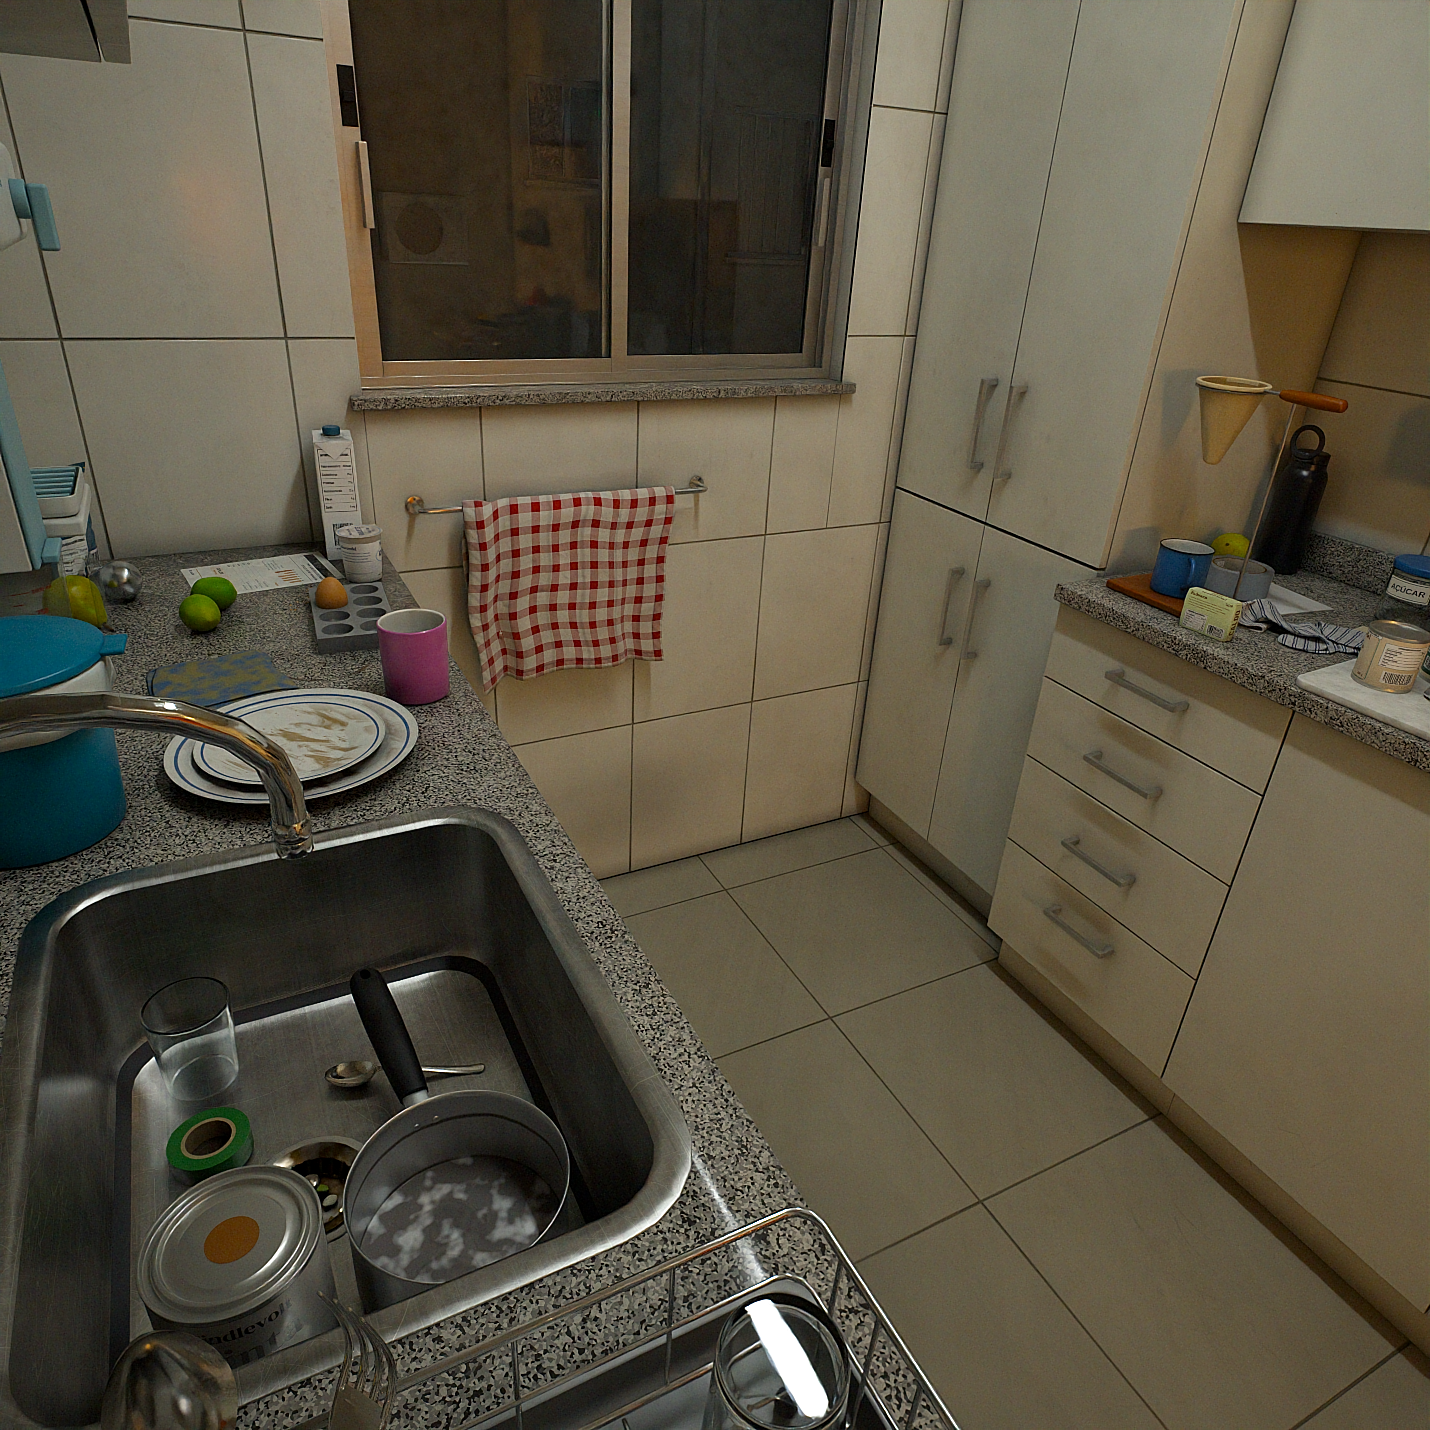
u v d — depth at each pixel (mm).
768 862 2424
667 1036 727
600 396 1796
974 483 1985
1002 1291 1479
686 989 2015
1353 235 1675
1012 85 1734
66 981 792
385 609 1380
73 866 868
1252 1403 1356
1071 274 1689
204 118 1387
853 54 1817
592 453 1862
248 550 1636
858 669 2415
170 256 1437
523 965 904
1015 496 1891
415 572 1805
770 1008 1979
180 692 1157
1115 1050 1872
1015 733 2000
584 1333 533
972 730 2116
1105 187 1601
